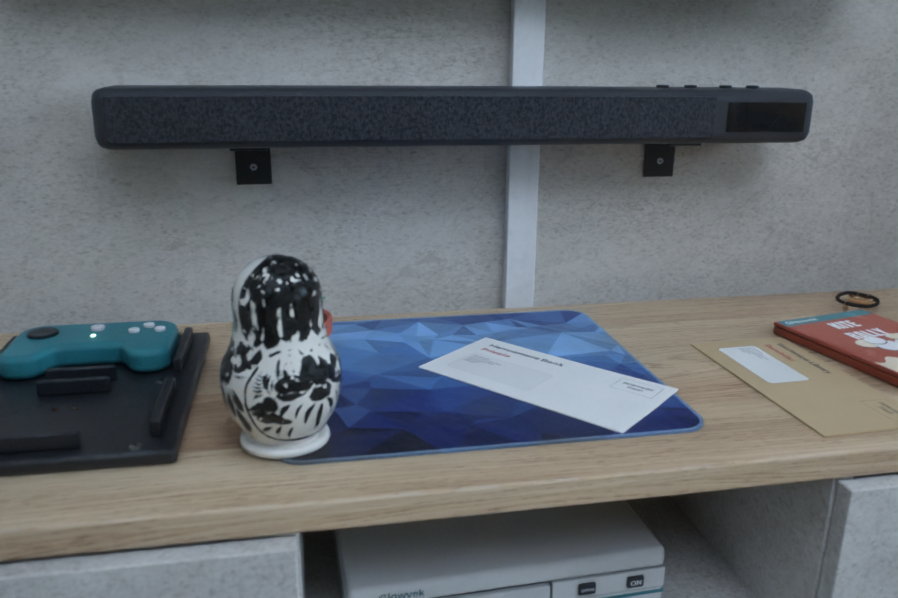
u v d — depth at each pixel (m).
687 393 0.728
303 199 0.933
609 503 0.790
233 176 0.910
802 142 1.035
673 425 0.659
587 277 1.033
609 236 1.022
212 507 0.537
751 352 0.827
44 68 0.839
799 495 0.681
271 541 0.546
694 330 0.896
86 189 0.883
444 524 0.752
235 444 0.624
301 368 0.575
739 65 0.987
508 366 0.776
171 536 0.532
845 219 1.082
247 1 0.858
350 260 0.965
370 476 0.579
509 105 0.850
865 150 1.057
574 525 0.752
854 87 1.026
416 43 0.905
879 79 1.030
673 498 0.921
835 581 0.643
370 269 0.974
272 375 0.568
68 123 0.860
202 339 0.816
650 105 0.880
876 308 0.982
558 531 0.742
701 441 0.637
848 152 1.052
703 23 0.963
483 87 0.857
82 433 0.613
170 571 0.525
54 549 0.518
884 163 1.068
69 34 0.834
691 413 0.682
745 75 0.993
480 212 0.979
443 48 0.913
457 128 0.846
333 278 0.968
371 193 0.946
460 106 0.840
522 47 0.913
